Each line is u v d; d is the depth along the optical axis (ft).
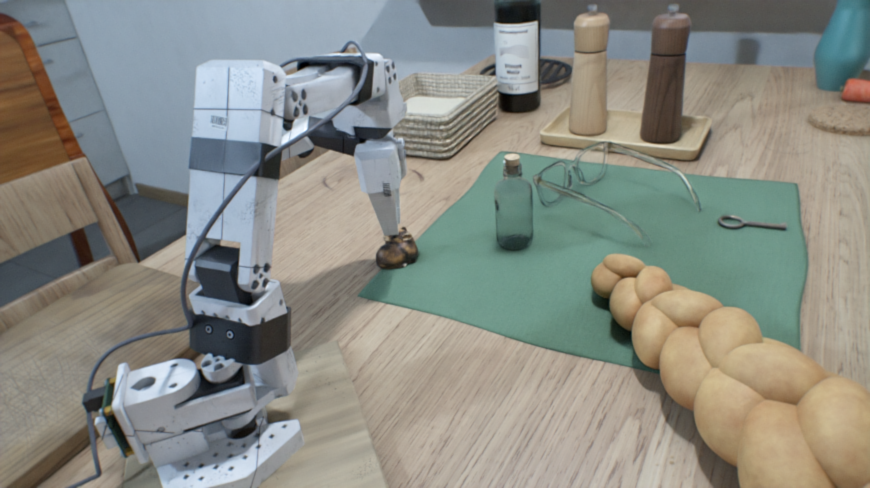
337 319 1.847
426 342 1.716
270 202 1.243
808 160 2.504
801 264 1.873
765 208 2.192
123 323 1.829
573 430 1.397
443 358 1.651
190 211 1.259
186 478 1.276
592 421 1.415
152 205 8.594
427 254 2.125
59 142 3.787
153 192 8.703
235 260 1.227
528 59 3.176
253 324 1.248
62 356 1.715
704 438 1.255
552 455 1.342
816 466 1.043
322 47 5.931
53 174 2.754
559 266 1.986
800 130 2.780
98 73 8.029
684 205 2.265
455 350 1.675
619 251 2.032
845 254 1.903
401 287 1.962
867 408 1.057
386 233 1.939
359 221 2.392
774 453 1.079
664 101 2.639
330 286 2.008
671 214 2.216
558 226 2.214
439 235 2.233
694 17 4.175
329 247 2.235
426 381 1.580
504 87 3.282
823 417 1.069
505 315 1.786
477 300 1.864
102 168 8.458
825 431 1.051
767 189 2.313
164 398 1.213
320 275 2.073
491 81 3.122
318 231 2.351
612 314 1.643
